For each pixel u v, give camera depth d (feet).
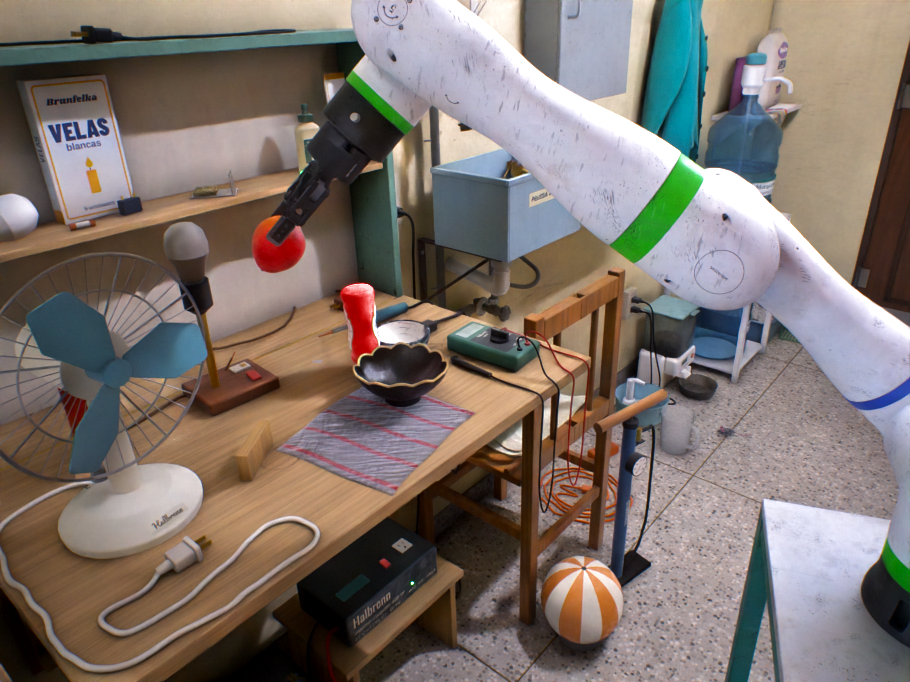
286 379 3.716
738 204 2.305
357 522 2.675
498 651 5.486
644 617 5.754
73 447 2.283
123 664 2.097
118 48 2.958
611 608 5.189
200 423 3.340
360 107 2.771
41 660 3.644
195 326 2.648
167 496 2.690
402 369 3.592
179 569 2.440
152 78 3.478
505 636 5.614
